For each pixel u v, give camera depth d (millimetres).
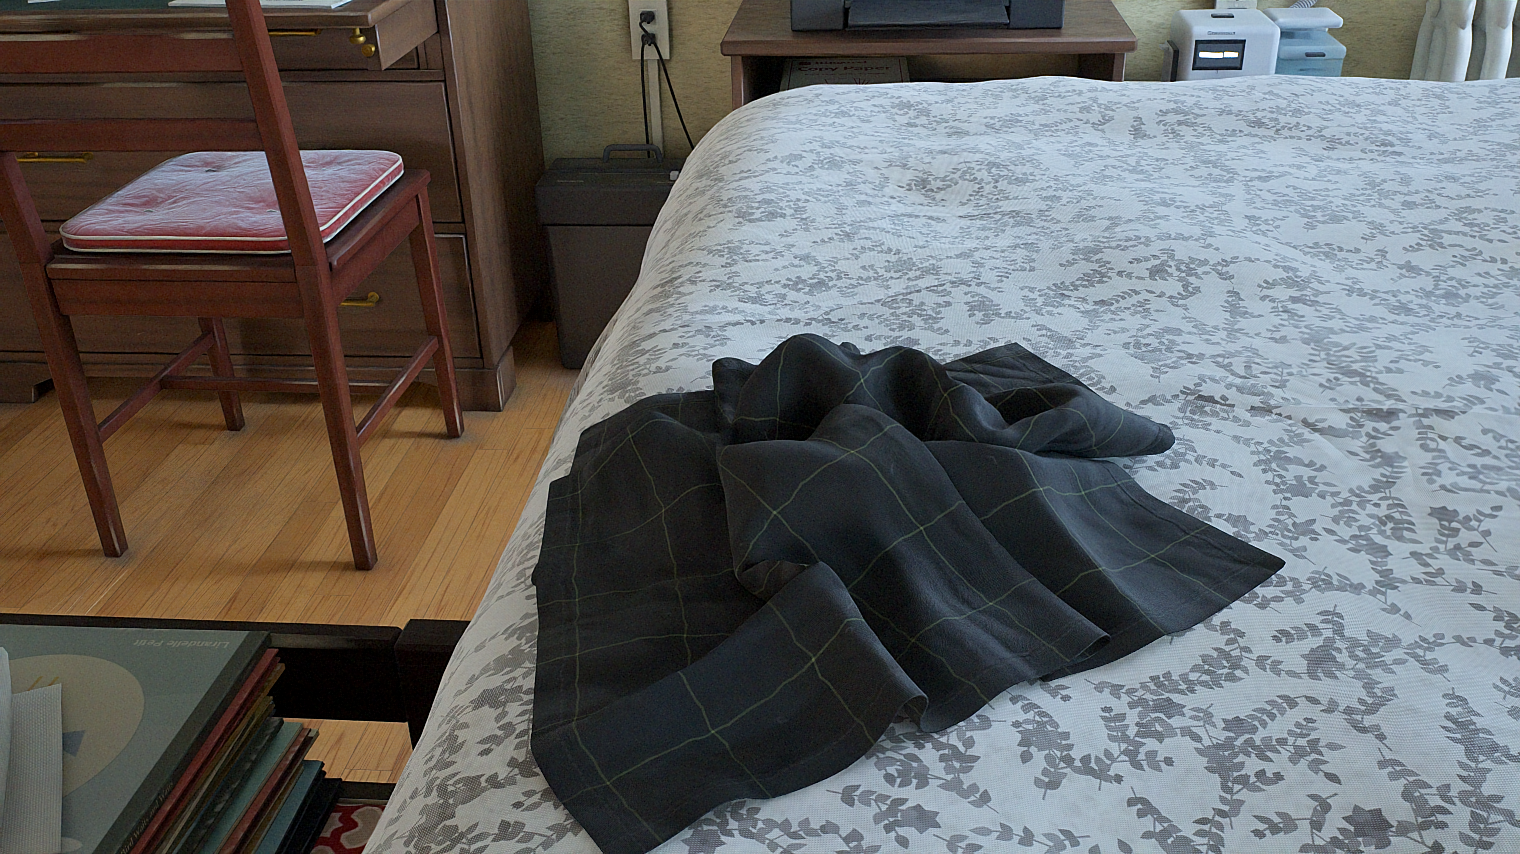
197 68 1633
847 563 473
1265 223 799
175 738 731
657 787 392
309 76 2155
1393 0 2429
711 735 412
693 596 478
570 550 517
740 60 2138
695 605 474
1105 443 529
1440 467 548
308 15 1790
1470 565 492
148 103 2199
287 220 1728
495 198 2353
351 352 2375
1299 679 440
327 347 1811
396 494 2155
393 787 936
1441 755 401
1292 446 569
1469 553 497
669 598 476
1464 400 593
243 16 1583
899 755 406
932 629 442
